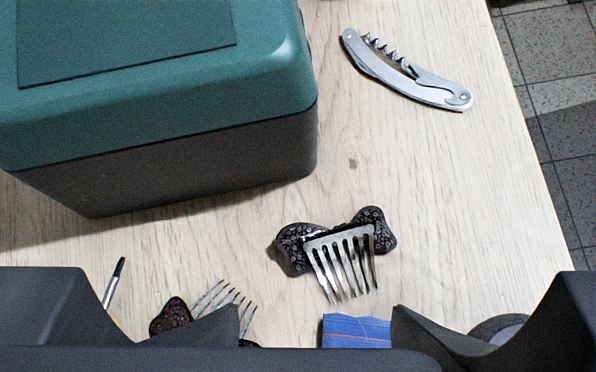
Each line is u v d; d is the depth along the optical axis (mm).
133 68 313
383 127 466
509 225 430
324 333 398
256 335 414
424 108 469
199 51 313
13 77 317
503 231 428
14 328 62
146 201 433
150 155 362
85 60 315
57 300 65
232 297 425
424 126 463
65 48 319
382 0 510
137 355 58
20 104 310
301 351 58
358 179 451
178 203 455
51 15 327
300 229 423
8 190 469
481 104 467
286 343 411
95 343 74
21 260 447
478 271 419
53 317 63
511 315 382
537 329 74
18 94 312
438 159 452
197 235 444
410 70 476
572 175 1319
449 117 465
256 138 369
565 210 1291
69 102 310
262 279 428
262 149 386
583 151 1338
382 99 475
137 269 438
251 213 447
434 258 425
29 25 326
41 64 316
